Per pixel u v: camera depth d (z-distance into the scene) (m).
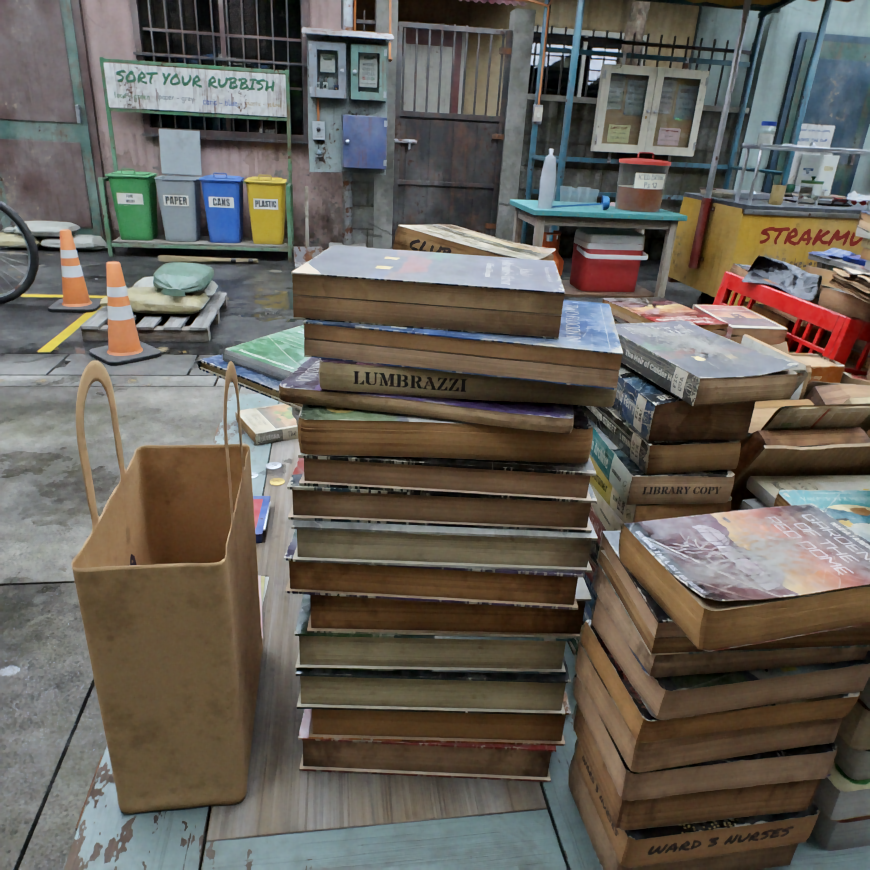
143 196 5.570
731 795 0.531
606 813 0.563
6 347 3.441
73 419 2.690
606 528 0.711
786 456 0.685
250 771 0.645
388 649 0.595
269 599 0.876
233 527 0.569
